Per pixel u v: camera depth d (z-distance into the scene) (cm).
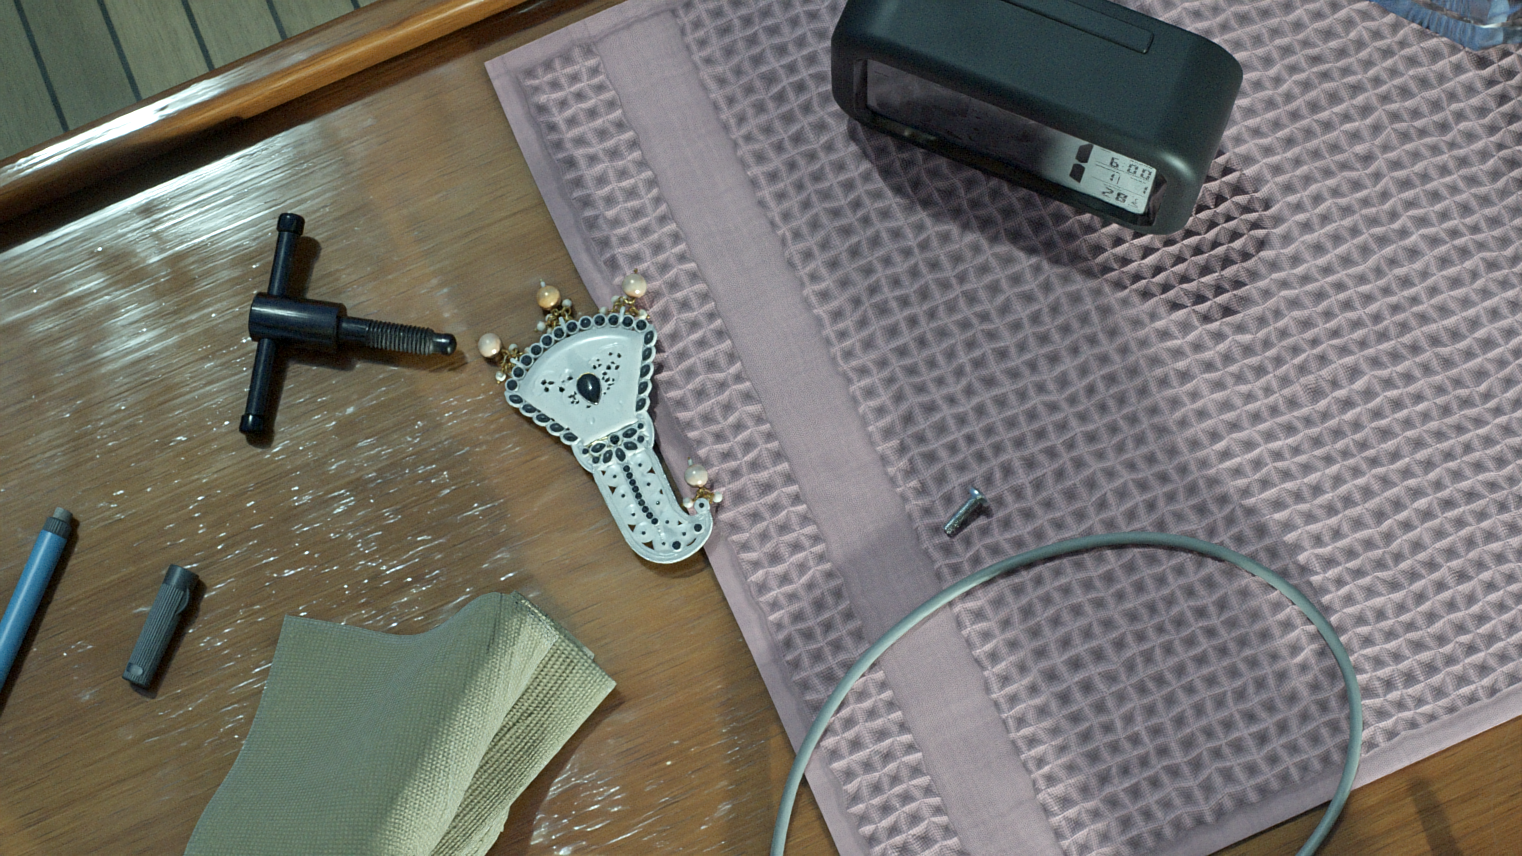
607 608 96.3
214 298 99.8
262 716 93.8
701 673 95.6
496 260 99.8
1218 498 96.3
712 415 97.7
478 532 97.2
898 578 96.0
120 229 100.6
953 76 92.3
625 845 94.2
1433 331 97.6
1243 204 99.1
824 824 94.2
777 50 101.2
